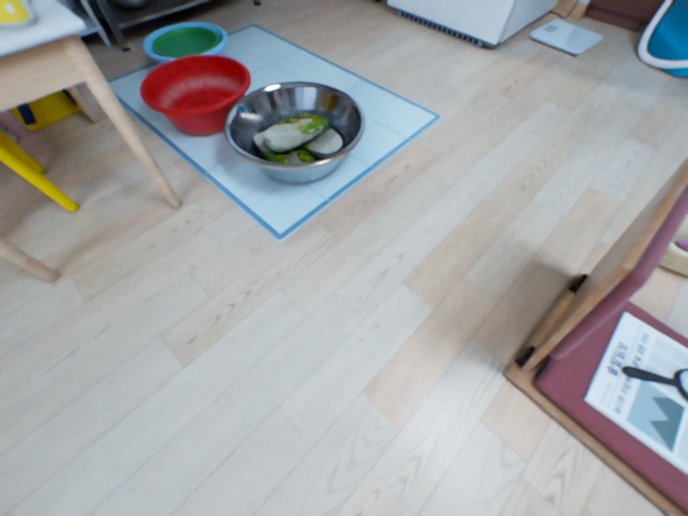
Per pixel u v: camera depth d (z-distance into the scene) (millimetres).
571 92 1329
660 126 1203
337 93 1053
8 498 579
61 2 1379
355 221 941
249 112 1046
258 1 1795
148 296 803
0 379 692
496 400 674
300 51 1505
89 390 680
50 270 806
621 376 648
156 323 764
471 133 1174
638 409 615
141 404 666
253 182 1024
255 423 648
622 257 389
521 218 950
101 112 1234
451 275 841
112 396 674
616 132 1182
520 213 961
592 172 1062
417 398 675
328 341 742
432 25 1631
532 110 1256
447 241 902
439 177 1045
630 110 1260
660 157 1106
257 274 840
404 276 839
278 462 611
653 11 1546
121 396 674
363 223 937
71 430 639
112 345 734
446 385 690
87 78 616
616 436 595
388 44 1555
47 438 631
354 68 1427
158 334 749
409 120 1211
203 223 933
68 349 728
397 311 784
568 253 882
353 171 1054
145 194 996
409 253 879
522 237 911
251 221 939
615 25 1680
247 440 631
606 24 1693
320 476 600
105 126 1185
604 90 1339
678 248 784
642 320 722
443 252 881
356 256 873
